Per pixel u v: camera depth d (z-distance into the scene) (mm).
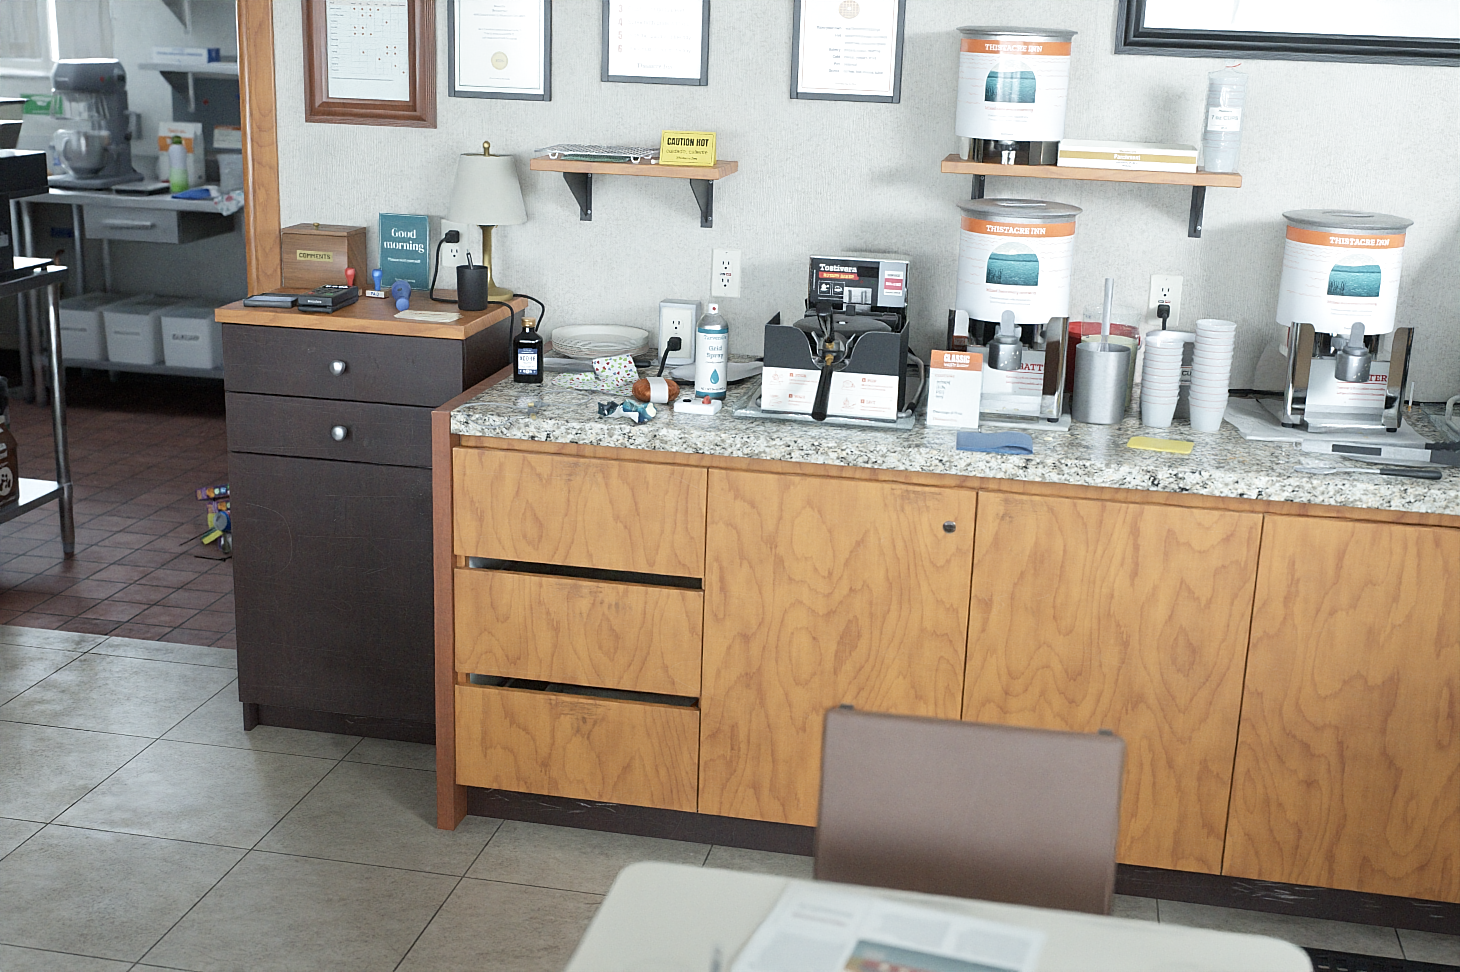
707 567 3457
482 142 4133
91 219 6949
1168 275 3902
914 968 1804
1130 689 3352
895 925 1888
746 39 3952
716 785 3576
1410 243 3788
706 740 3554
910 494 3338
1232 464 3269
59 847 3585
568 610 3539
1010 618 3362
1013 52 3608
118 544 5535
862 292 3767
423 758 4061
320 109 4152
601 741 3601
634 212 4105
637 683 3551
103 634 4765
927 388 3788
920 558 3367
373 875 3515
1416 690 3246
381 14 4089
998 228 3492
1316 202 3804
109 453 6603
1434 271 3794
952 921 1900
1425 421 3681
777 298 4091
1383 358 3575
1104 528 3281
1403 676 3244
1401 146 3741
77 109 7557
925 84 3901
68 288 7786
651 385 3585
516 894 3459
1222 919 3456
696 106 4013
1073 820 2194
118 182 7141
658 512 3447
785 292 4084
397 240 4170
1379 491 3160
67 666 4534
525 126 4103
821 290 3816
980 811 2213
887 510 3355
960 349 3534
